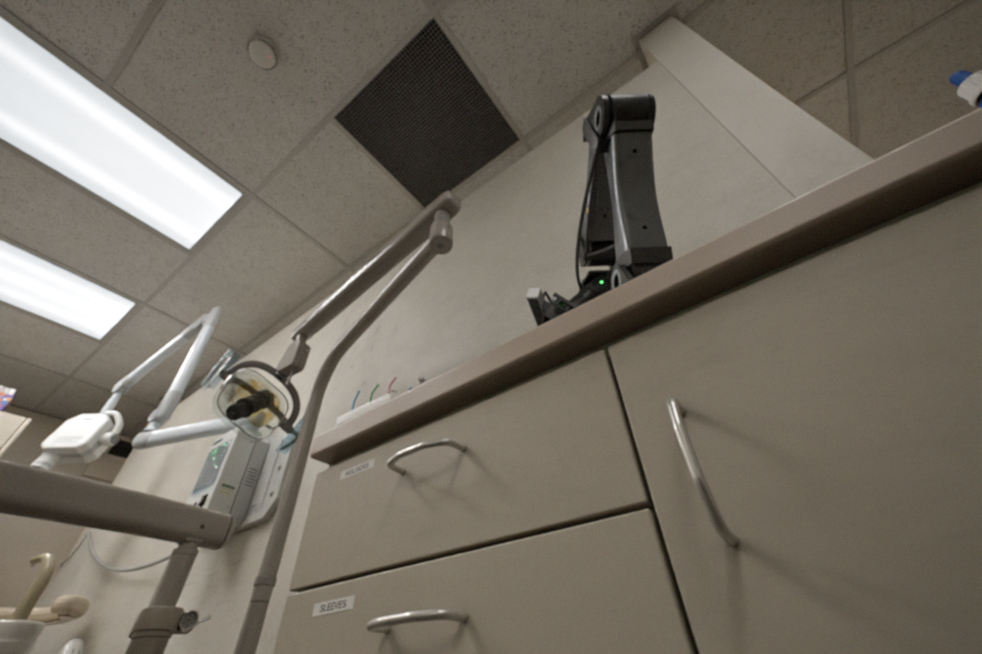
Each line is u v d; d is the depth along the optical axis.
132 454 3.021
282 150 1.898
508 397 0.461
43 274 2.387
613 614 0.292
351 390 1.557
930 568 0.220
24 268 2.352
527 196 1.513
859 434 0.262
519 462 0.407
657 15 1.569
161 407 1.920
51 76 1.663
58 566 3.188
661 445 0.332
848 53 1.691
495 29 1.582
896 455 0.248
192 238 2.233
